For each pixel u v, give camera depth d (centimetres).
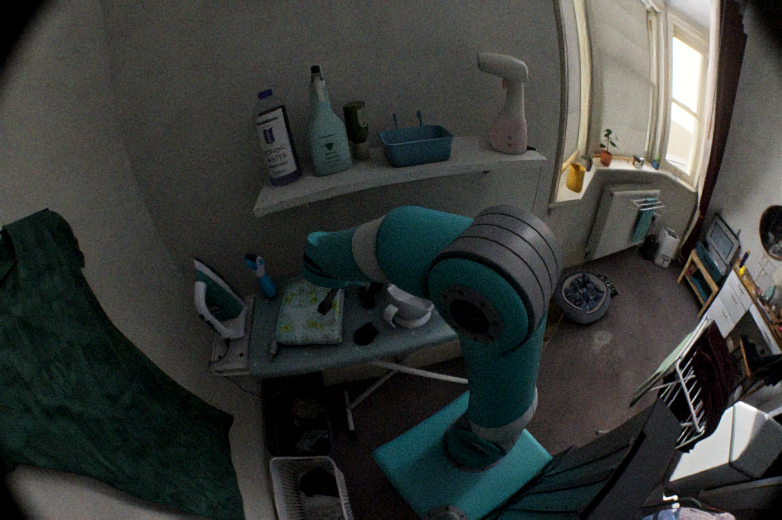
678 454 54.1
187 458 43.9
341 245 30.8
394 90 61.5
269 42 43.5
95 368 22.7
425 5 43.6
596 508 11.7
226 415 73.3
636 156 126.4
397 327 74.4
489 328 17.9
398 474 46.2
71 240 20.7
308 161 70.4
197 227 73.2
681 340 119.5
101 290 35.6
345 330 75.2
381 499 102.8
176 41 29.4
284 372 67.9
